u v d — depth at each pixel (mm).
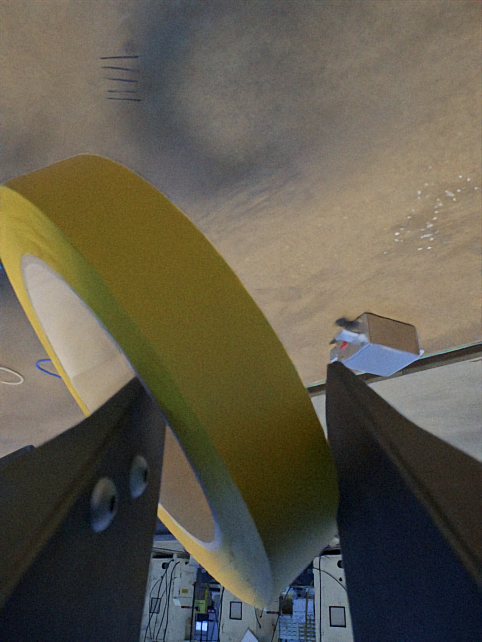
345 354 389
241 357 68
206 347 66
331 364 92
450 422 579
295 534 76
